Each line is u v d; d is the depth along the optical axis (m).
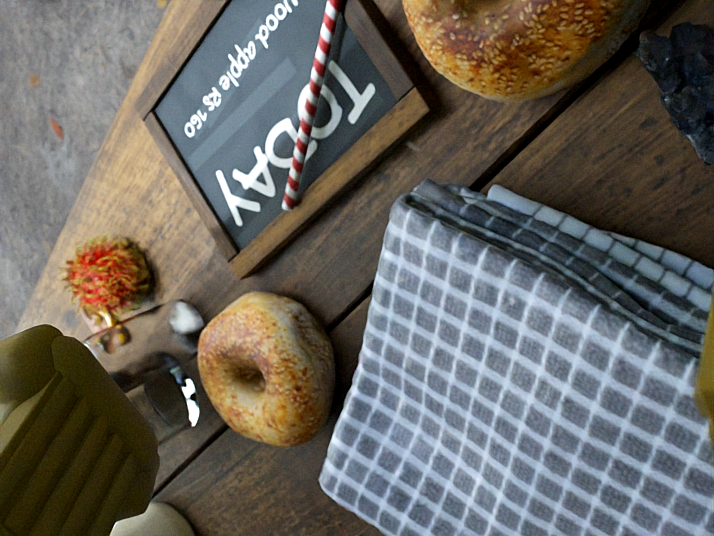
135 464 0.146
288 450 0.488
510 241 0.286
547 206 0.305
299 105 0.383
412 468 0.324
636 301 0.269
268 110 0.398
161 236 0.503
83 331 0.611
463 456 0.307
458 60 0.289
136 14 1.889
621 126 0.292
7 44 2.315
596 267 0.279
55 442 0.130
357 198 0.387
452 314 0.291
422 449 0.322
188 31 0.413
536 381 0.271
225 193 0.439
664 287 0.269
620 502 0.260
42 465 0.126
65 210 2.389
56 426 0.132
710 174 0.277
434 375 0.305
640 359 0.240
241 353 0.431
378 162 0.370
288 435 0.426
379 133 0.353
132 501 0.144
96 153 2.184
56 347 0.140
